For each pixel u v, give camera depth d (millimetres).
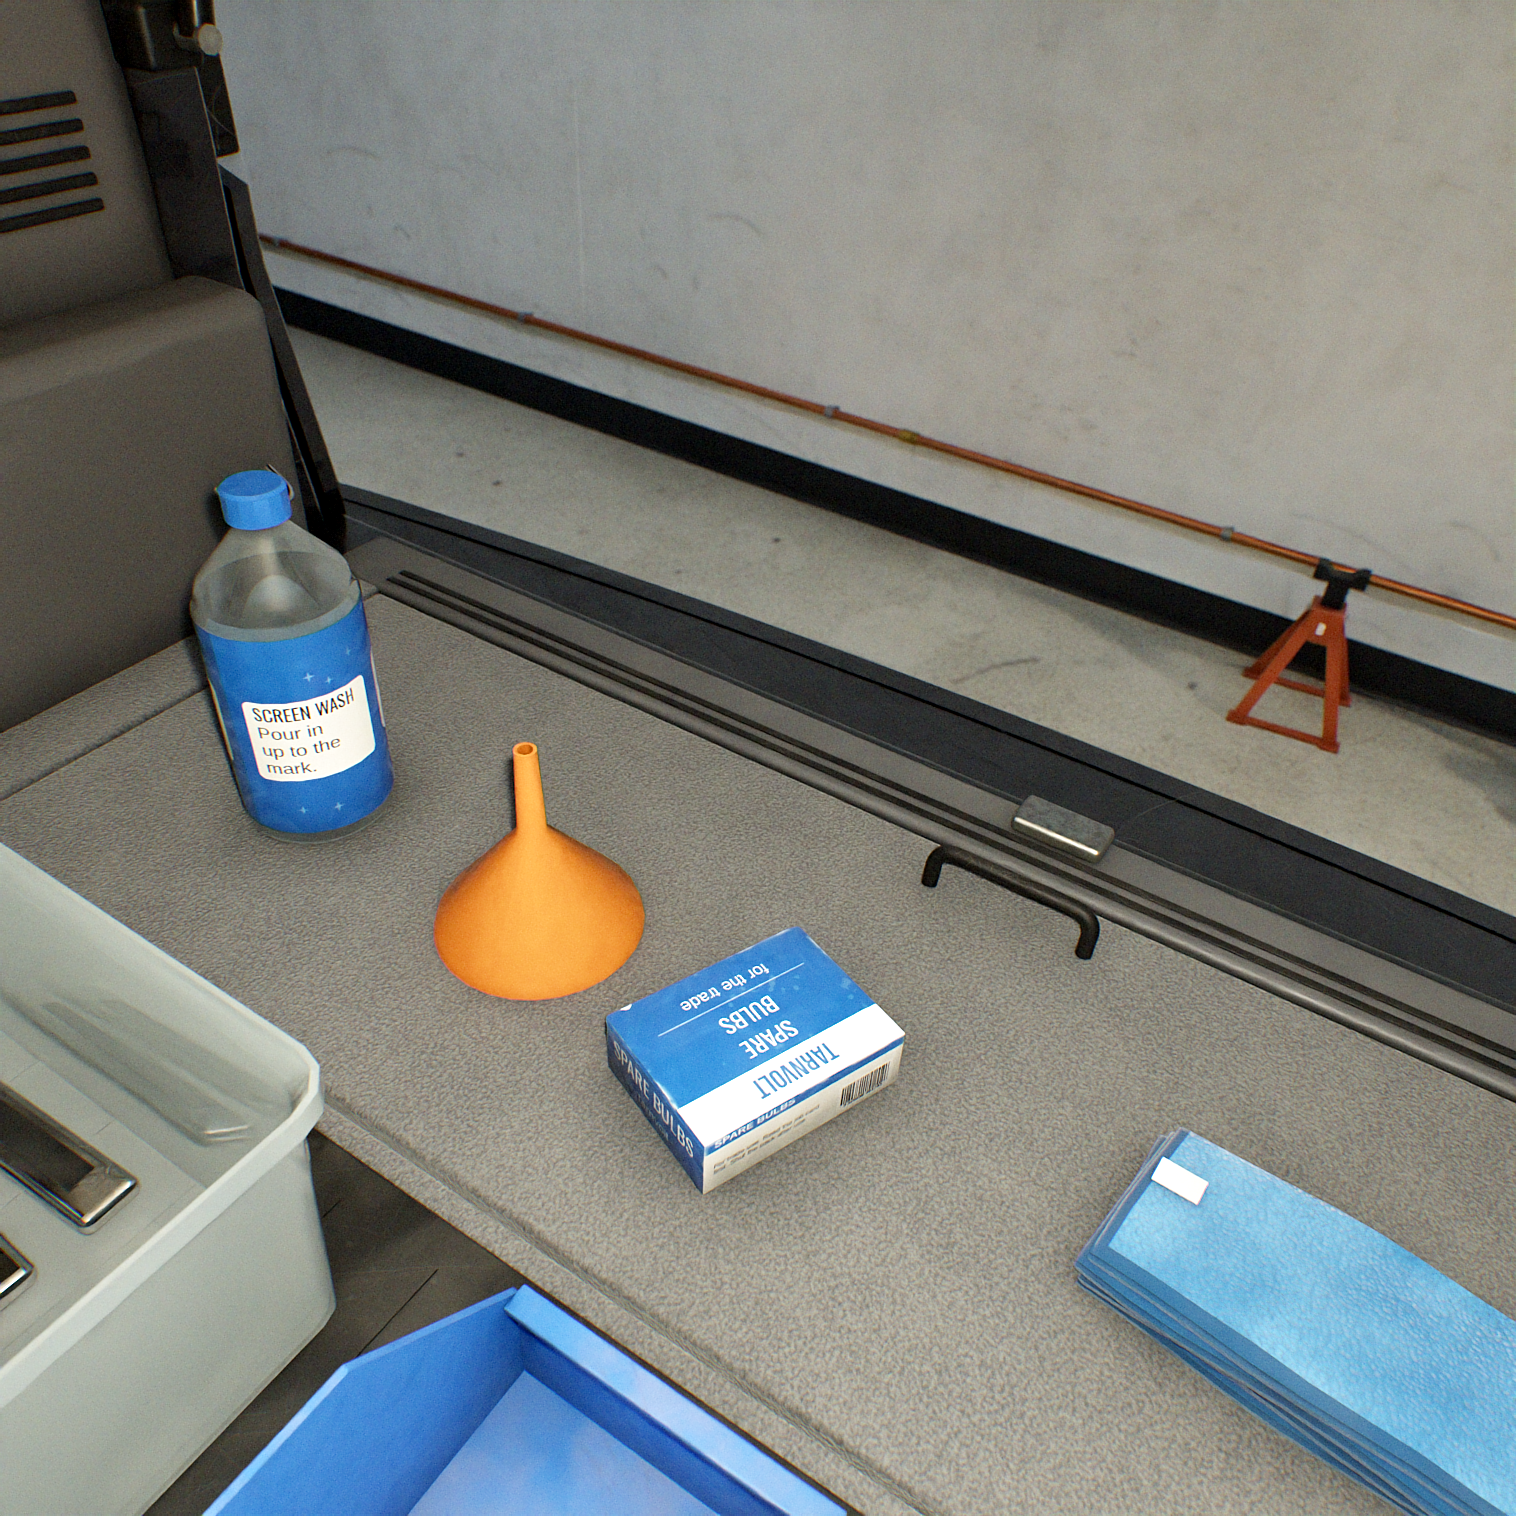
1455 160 1965
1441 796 2242
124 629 880
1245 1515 494
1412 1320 532
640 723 873
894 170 2467
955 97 2332
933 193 2448
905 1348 539
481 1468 485
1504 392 2090
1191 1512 494
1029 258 2410
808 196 2595
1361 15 1936
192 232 884
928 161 2421
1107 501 2534
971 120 2337
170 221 865
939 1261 571
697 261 2824
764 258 2726
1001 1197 598
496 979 675
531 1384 511
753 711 885
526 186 2978
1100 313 2389
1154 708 2408
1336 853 832
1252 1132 634
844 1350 537
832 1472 498
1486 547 2227
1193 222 2218
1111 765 894
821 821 802
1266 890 803
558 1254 569
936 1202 594
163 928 703
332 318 3590
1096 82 2187
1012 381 2557
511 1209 580
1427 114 1954
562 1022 666
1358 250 2101
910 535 2880
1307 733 2370
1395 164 2011
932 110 2367
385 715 865
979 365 2579
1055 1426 517
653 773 831
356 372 3456
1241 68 2059
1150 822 849
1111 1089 651
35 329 799
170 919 708
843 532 2889
